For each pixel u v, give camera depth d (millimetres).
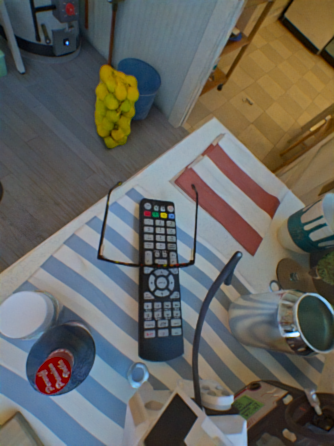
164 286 265
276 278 360
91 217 289
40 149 1242
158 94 1592
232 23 1099
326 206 350
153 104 1678
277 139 2094
